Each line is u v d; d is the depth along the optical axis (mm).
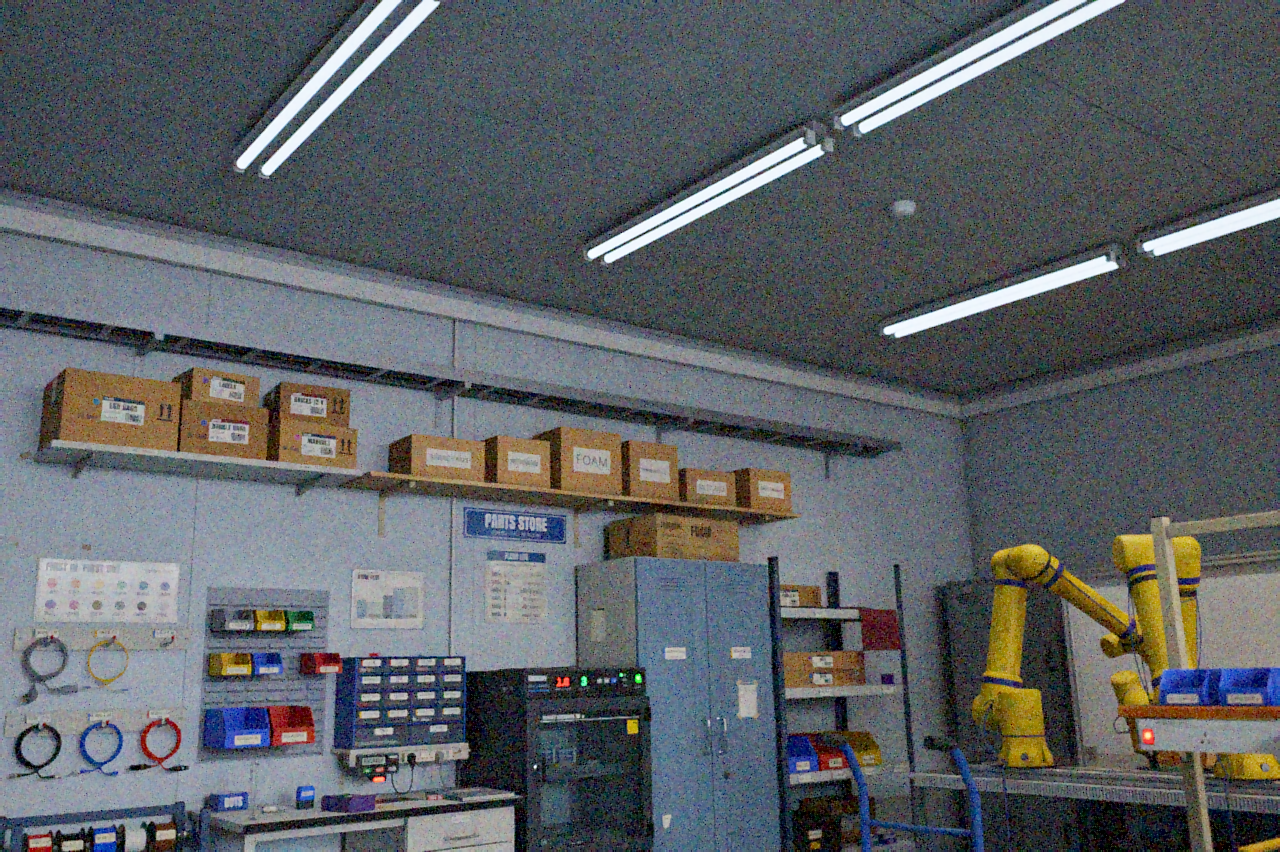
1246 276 4995
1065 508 6360
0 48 2987
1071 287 5083
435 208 4065
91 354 3886
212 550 4013
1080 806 5649
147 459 3719
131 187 3837
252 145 3428
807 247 4526
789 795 4867
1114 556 4088
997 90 3333
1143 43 3100
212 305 4186
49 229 3832
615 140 3584
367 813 3590
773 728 4909
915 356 6138
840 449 6064
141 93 3231
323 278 4434
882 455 6467
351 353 4239
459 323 4848
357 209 4057
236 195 3916
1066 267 4701
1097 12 2807
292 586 4168
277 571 4144
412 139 3544
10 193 3821
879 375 6513
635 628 4573
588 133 3534
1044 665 5853
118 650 3758
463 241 4376
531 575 4823
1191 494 5802
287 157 3644
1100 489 6205
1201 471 5775
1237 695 2210
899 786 6016
